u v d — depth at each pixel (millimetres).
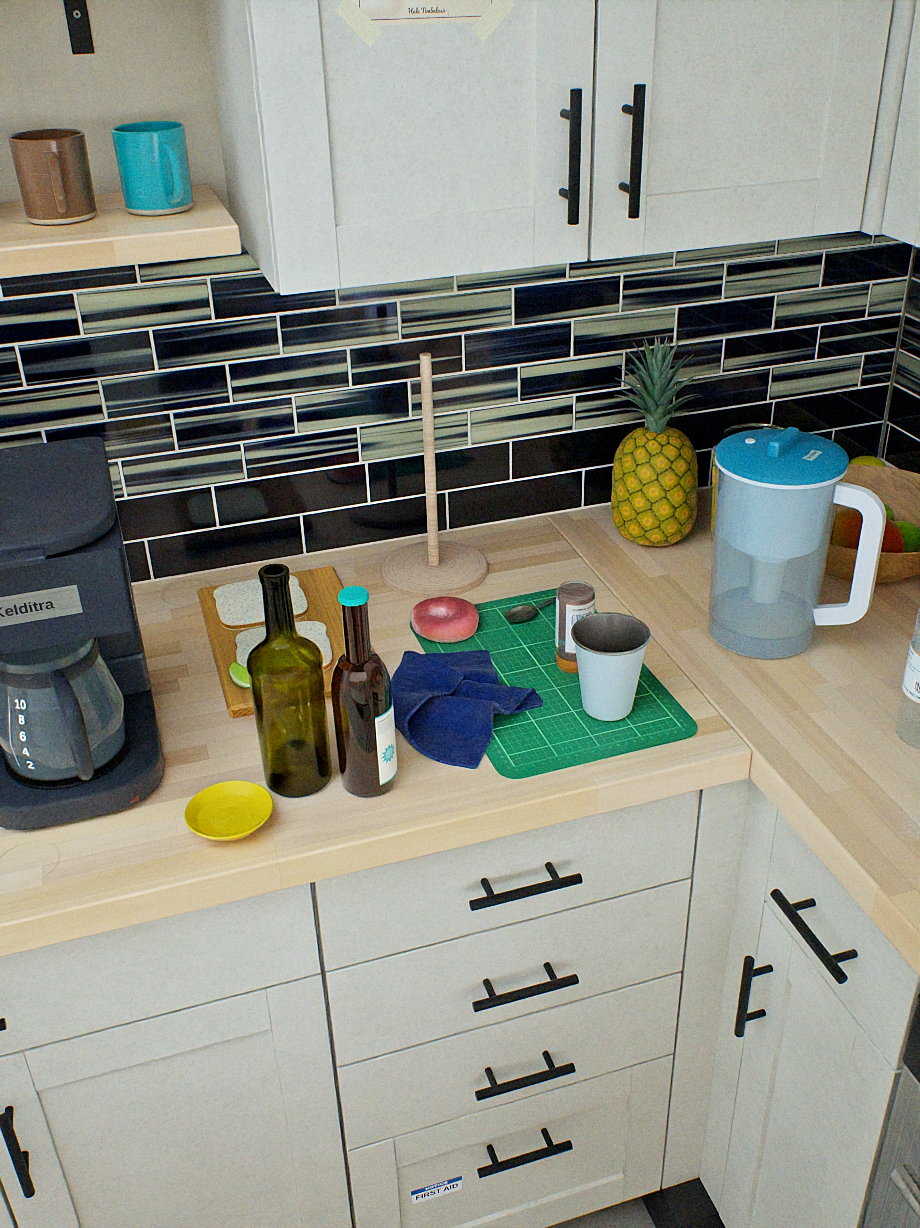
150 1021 1245
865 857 1136
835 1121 1313
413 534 1741
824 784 1232
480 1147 1544
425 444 1548
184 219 1261
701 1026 1552
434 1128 1482
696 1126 1664
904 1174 1070
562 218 1239
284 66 1087
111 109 1356
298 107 1107
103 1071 1260
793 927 1309
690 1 1179
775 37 1223
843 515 1617
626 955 1433
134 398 1516
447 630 1471
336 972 1295
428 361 1489
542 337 1650
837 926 1217
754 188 1290
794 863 1281
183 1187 1402
